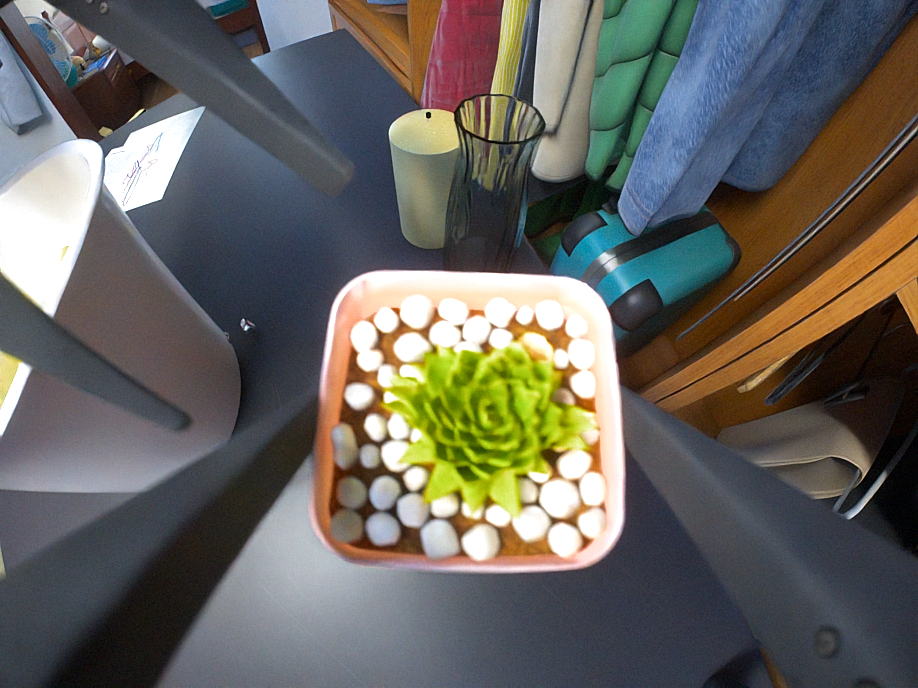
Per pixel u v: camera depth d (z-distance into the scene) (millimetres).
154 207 460
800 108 330
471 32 547
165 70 59
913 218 104
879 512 297
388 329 112
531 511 87
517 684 267
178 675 233
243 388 364
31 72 520
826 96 297
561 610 297
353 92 566
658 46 280
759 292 743
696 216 644
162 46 52
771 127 380
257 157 498
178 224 446
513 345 92
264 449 66
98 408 161
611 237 606
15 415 99
